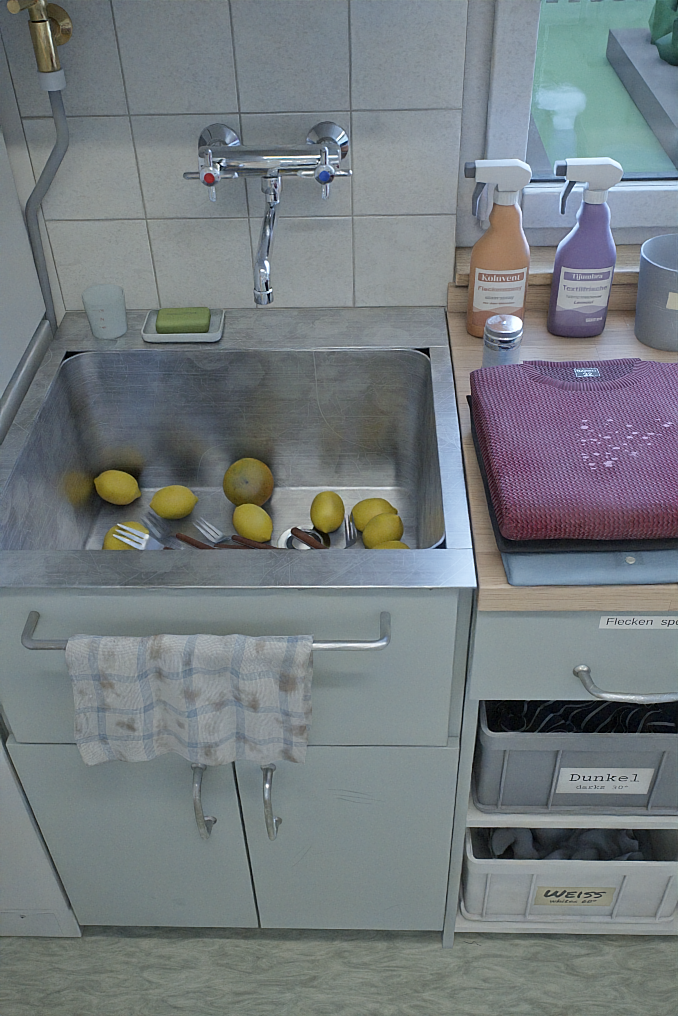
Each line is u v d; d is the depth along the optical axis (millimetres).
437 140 1345
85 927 1697
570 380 1187
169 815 1372
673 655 1122
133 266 1482
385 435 1521
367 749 1257
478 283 1379
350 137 1347
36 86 1314
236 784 1330
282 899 1517
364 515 1470
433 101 1311
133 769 1302
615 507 1005
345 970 1627
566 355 1394
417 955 1643
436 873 1453
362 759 1272
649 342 1398
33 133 1355
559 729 1446
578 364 1213
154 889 1509
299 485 1586
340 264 1470
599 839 1637
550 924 1597
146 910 1553
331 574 1066
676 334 1370
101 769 1304
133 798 1347
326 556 1088
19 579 1074
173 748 1183
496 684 1165
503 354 1290
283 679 1083
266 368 1455
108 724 1142
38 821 1392
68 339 1469
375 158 1364
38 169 1388
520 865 1478
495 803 1382
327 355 1438
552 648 1121
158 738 1167
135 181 1396
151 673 1087
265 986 1611
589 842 1645
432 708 1199
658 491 1019
